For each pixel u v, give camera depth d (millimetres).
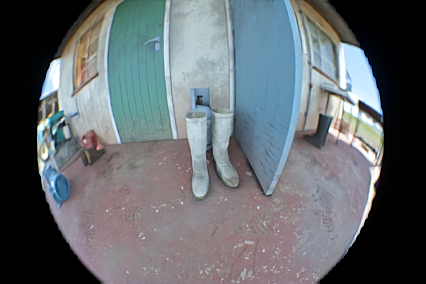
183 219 413
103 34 439
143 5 429
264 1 195
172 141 1116
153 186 582
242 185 585
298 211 352
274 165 431
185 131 1133
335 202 256
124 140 1104
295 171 609
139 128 1065
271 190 476
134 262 165
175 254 257
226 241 316
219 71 906
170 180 637
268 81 423
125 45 641
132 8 400
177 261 230
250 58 556
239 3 411
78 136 917
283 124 360
